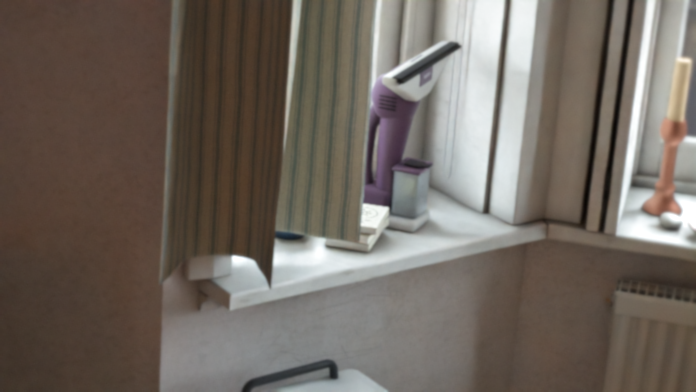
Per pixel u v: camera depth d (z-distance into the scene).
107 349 2.689
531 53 2.837
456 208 3.012
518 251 3.089
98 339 2.687
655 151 3.178
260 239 2.566
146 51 2.498
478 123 2.965
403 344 2.989
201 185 2.570
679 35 3.097
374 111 2.867
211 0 2.470
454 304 3.034
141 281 2.631
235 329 2.743
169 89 2.389
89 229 2.623
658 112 3.152
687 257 2.926
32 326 2.710
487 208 2.999
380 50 2.991
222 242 2.619
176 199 2.494
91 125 2.562
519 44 2.858
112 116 2.548
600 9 2.839
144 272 2.624
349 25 2.562
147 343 2.666
